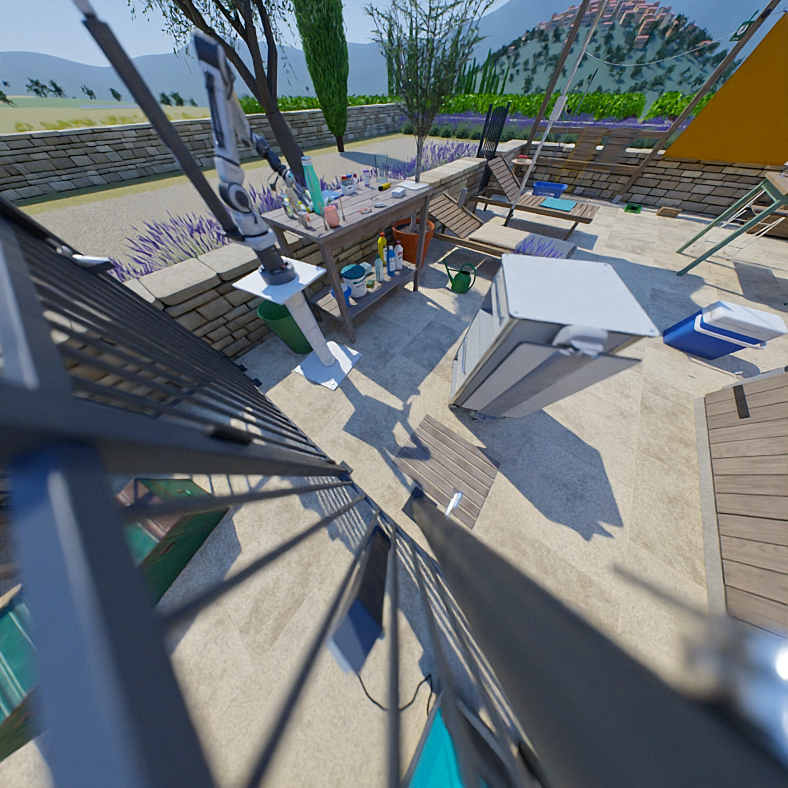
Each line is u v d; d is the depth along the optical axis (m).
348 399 1.380
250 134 0.681
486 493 1.040
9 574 0.762
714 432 1.119
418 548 0.858
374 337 1.720
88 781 0.076
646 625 0.787
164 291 1.098
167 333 0.797
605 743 0.090
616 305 0.583
